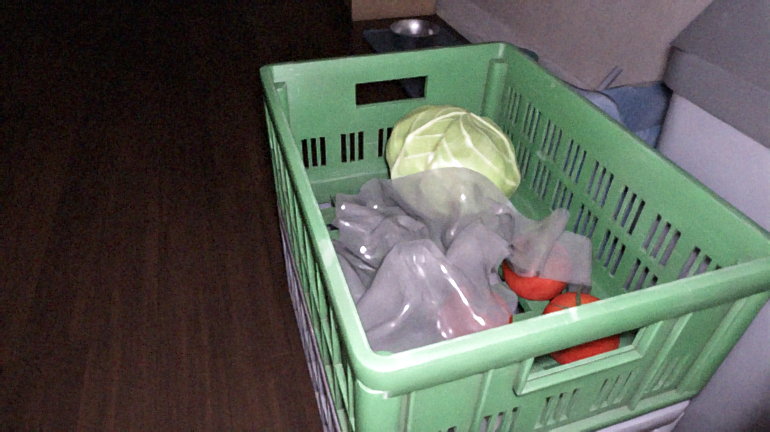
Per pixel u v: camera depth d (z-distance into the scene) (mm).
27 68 1318
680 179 406
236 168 995
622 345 471
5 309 713
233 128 1113
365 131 631
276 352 670
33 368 642
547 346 296
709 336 379
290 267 642
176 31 1549
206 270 781
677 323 344
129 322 701
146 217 874
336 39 1535
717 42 425
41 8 1675
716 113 433
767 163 410
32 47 1425
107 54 1402
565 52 1178
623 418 407
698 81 444
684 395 420
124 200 908
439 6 1726
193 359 659
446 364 273
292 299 710
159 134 1085
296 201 424
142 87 1253
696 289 311
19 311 711
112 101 1193
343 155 1042
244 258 804
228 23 1615
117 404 608
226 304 731
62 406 604
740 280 323
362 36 1560
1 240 820
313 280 425
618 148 465
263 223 870
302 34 1559
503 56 623
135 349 668
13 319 700
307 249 403
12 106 1161
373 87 1289
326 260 321
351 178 664
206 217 878
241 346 676
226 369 649
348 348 282
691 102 466
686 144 482
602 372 358
